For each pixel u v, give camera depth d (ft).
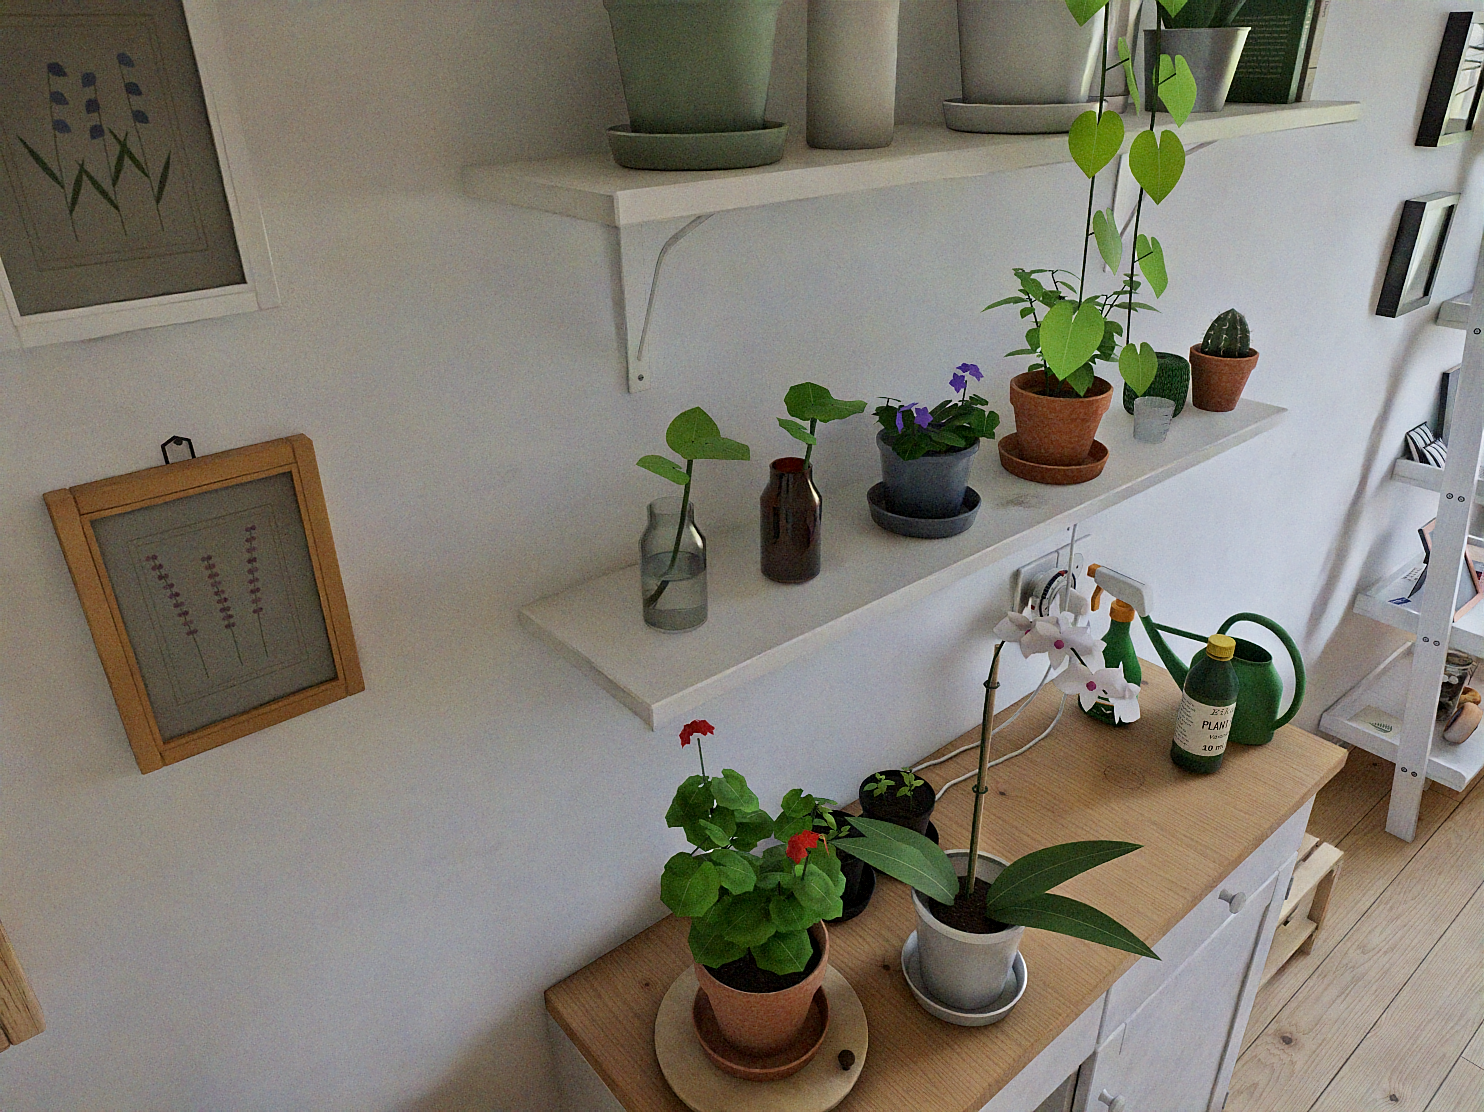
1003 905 3.298
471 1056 3.440
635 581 3.055
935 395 3.823
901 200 3.364
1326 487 6.786
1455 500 7.205
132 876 2.478
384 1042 3.172
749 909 2.844
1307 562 7.045
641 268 2.798
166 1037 2.685
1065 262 4.062
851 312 3.392
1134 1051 4.389
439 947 3.184
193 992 2.690
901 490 3.262
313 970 2.910
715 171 2.212
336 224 2.269
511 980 3.438
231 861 2.632
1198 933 4.343
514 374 2.676
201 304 2.099
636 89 2.222
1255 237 4.992
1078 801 4.361
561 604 2.939
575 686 3.177
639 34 2.142
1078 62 2.806
